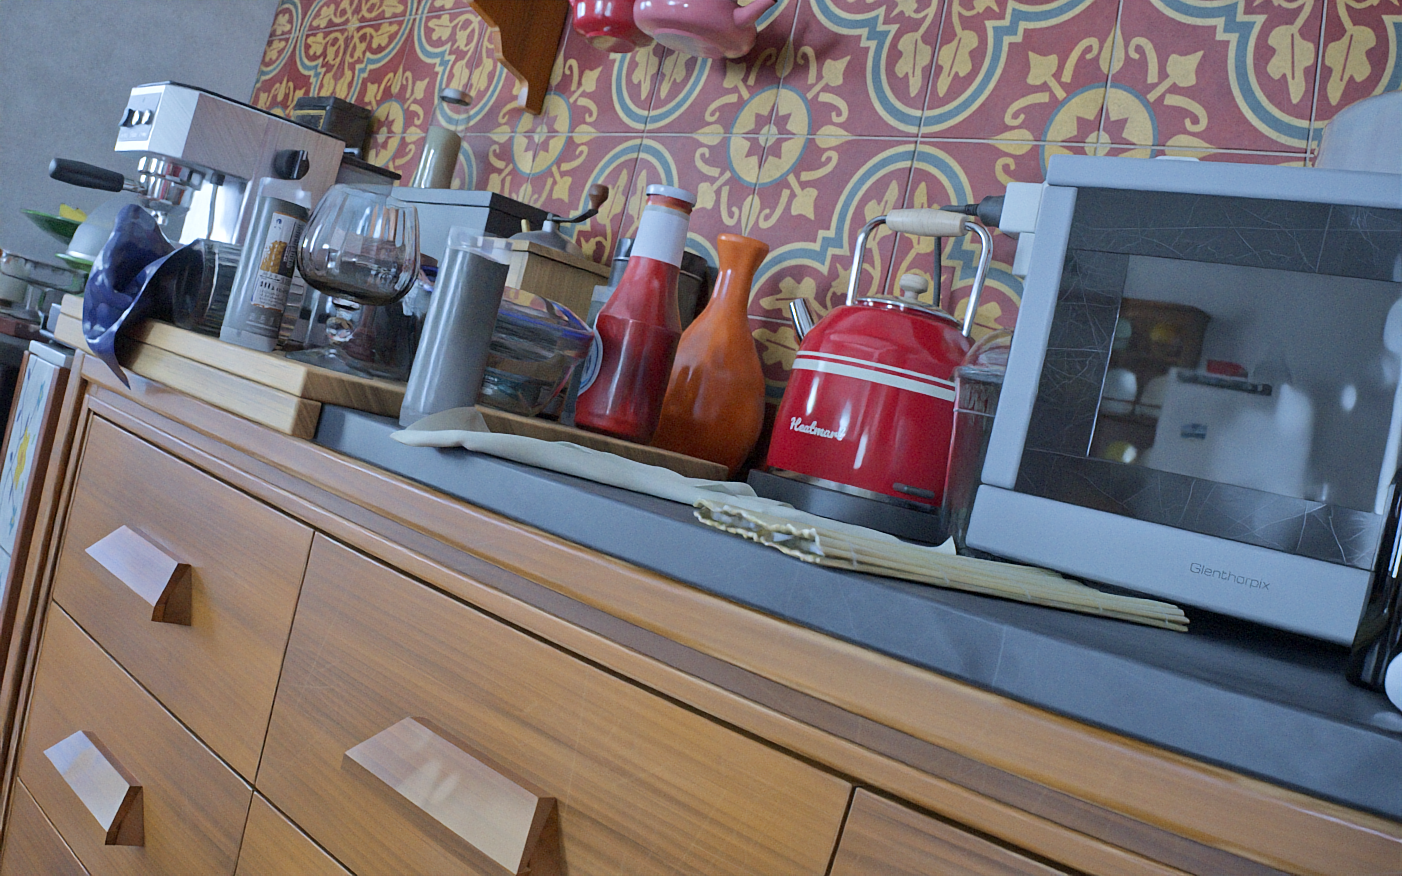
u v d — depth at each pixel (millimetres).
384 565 796
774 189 1375
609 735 620
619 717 618
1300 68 949
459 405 814
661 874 574
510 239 1457
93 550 1071
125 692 1039
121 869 985
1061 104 1125
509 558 687
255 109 1364
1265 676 449
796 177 1355
